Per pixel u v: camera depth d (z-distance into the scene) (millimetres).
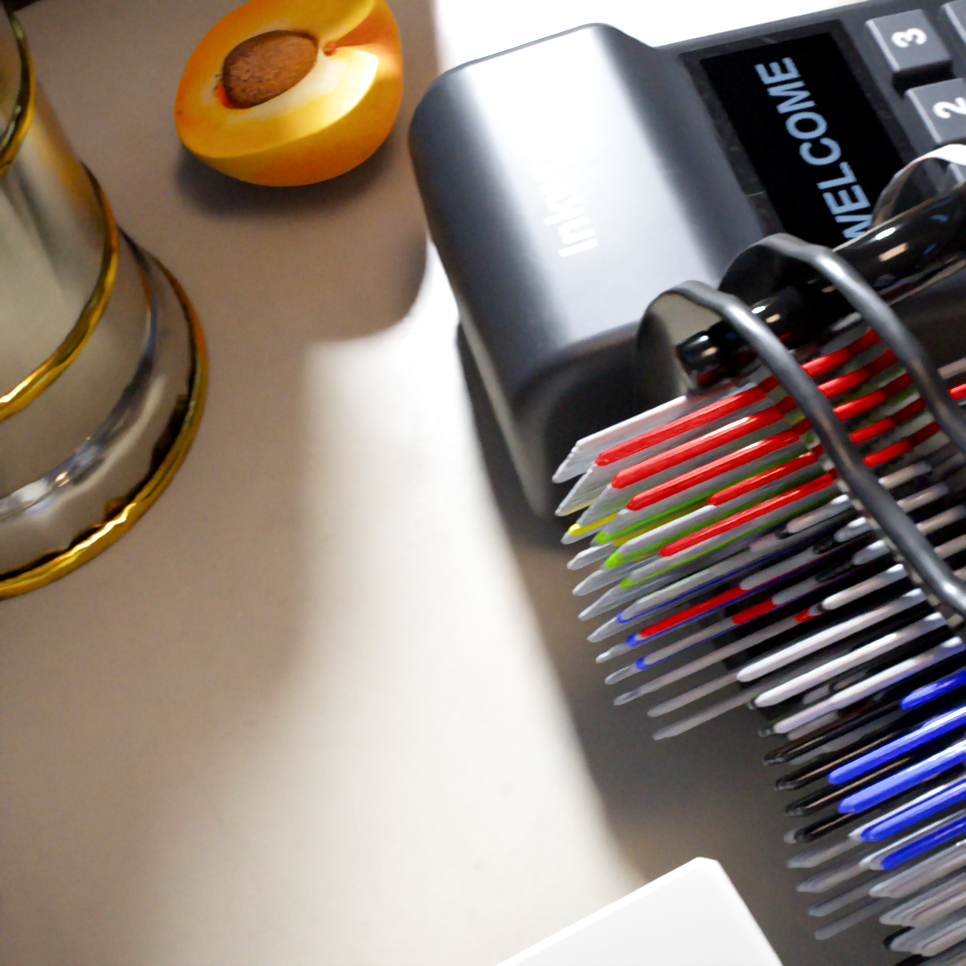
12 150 400
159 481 460
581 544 439
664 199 410
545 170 418
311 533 450
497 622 431
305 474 459
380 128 483
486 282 412
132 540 457
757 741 408
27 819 423
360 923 399
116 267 445
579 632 427
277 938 400
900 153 428
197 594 446
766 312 322
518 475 432
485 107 431
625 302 397
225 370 479
